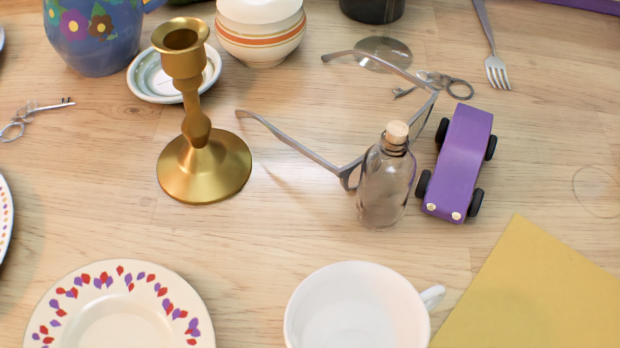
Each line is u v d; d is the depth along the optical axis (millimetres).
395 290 325
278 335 353
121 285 356
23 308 355
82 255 389
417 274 385
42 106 497
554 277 379
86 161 450
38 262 382
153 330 347
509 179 445
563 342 342
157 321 346
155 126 479
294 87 514
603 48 587
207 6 608
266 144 466
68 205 419
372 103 502
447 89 514
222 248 398
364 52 500
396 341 331
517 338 347
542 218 418
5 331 341
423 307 304
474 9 620
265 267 388
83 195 426
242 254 395
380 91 513
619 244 399
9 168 443
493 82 529
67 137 469
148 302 350
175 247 397
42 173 440
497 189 438
